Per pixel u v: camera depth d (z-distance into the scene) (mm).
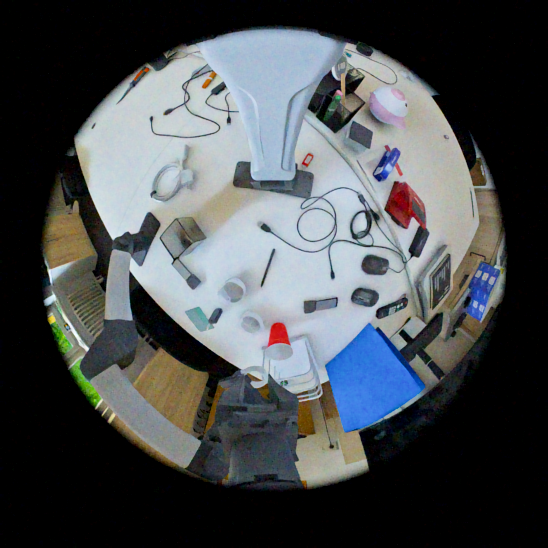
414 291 419
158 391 877
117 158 284
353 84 180
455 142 209
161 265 398
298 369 505
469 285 353
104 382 66
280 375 517
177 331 482
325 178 333
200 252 387
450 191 291
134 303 380
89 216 985
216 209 355
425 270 379
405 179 302
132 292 390
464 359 227
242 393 137
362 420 216
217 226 368
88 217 987
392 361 281
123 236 264
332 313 443
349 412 272
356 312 445
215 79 228
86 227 1023
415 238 343
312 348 489
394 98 144
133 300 380
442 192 298
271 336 389
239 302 429
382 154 281
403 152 276
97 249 1121
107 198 327
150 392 796
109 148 262
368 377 316
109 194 323
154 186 325
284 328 425
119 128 240
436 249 362
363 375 337
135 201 336
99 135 223
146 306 421
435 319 474
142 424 64
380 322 465
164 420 92
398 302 420
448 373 264
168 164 300
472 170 401
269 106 59
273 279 408
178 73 194
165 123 270
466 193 278
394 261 394
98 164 274
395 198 301
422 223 252
